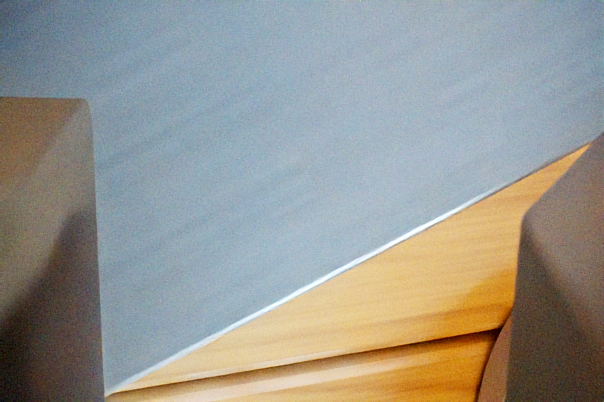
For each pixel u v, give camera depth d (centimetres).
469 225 21.7
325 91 18.5
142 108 17.8
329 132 18.8
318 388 22.2
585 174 9.6
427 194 19.8
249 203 18.9
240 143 18.5
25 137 10.0
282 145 18.7
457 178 19.8
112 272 18.7
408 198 19.7
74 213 10.8
